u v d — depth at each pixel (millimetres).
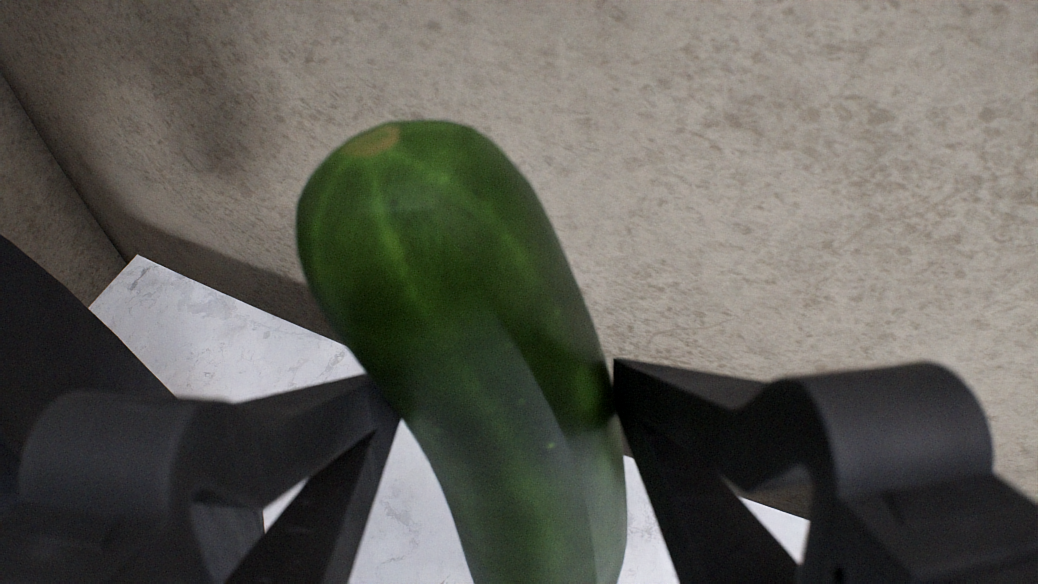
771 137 250
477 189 76
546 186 330
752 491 64
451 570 348
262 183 443
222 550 279
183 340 451
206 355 443
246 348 447
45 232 597
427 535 362
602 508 122
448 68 292
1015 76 180
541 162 317
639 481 385
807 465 53
